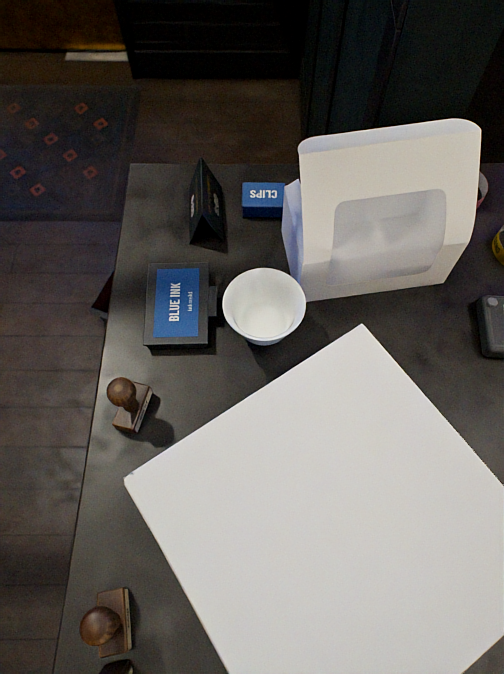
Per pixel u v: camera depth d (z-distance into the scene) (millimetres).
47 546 1338
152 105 2050
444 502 409
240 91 2083
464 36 616
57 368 1556
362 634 370
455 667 361
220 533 399
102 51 2188
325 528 401
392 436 432
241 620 374
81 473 1419
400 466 421
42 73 2131
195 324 566
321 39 1403
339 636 369
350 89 950
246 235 640
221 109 2039
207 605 378
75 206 1823
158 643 449
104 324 1621
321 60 1400
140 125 2002
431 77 665
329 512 406
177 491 414
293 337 578
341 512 406
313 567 388
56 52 2188
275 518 404
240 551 394
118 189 1857
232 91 2083
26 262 1725
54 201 1833
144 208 659
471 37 618
